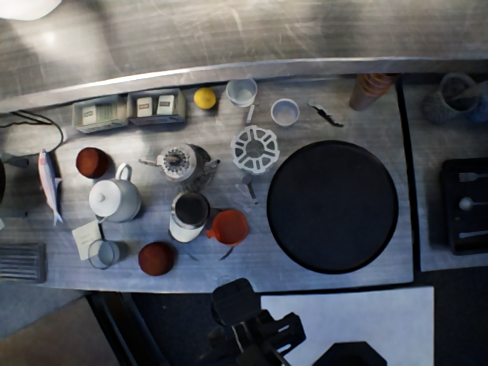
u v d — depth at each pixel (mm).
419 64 260
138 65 279
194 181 778
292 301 810
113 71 281
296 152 838
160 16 282
